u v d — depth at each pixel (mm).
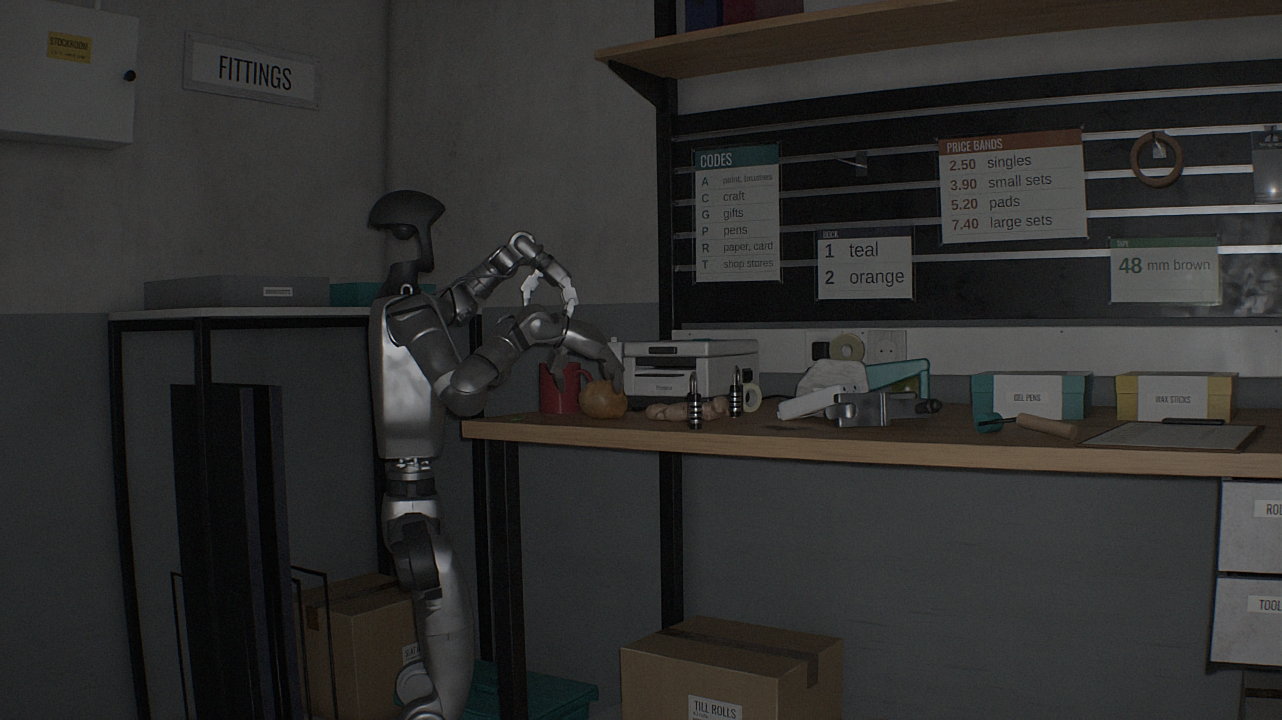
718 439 1592
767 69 2287
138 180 2270
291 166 2666
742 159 2277
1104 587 1914
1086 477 1934
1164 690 1843
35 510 2041
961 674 2079
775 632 2101
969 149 1998
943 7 1786
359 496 2877
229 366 2506
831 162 2164
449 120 2817
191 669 2305
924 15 1841
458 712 1763
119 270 2234
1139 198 1819
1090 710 1926
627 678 2017
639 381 2020
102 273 2195
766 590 2329
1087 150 1869
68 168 2110
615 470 2546
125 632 2223
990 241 1984
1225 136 1721
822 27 1941
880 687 2181
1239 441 1240
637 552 2518
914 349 2050
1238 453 1169
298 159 2686
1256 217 1697
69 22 1982
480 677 2407
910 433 1535
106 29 2062
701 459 2412
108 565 2195
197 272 2422
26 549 2018
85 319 2158
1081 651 1939
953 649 2089
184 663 2360
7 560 1977
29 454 2034
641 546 2511
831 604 2242
